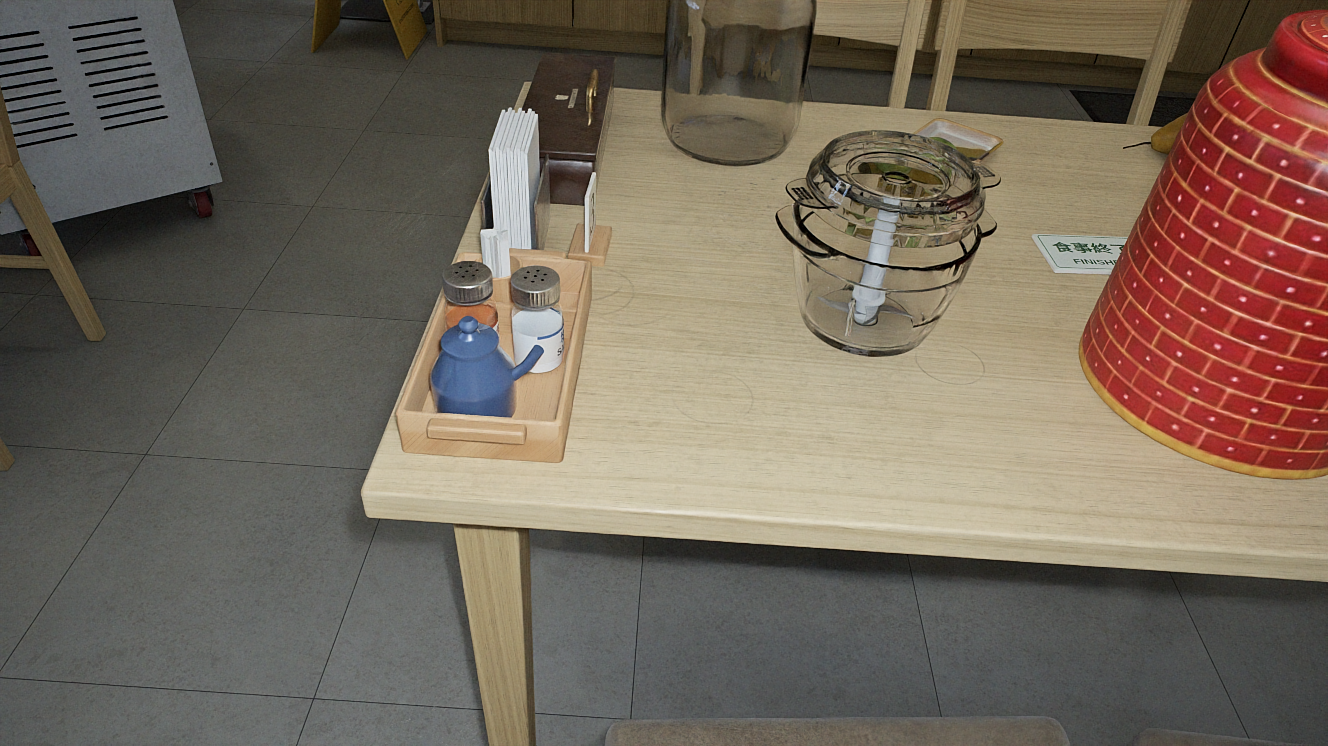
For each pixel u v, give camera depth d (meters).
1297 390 0.664
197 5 3.398
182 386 1.794
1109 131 1.212
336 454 1.677
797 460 0.702
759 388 0.765
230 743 1.249
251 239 2.209
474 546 0.761
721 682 1.364
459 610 1.434
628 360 0.784
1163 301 0.702
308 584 1.455
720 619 1.449
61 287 1.798
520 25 3.233
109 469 1.617
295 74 2.969
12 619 1.376
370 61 3.086
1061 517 0.672
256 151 2.552
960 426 0.743
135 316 1.955
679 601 1.471
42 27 1.814
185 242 2.183
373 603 1.435
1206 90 0.673
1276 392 0.669
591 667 1.370
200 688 1.308
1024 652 1.434
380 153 2.585
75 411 1.724
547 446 0.673
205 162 2.145
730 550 1.558
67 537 1.499
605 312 0.835
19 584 1.424
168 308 1.983
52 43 1.838
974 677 1.395
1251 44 3.110
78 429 1.688
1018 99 3.155
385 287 2.088
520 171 0.820
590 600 1.463
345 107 2.801
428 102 2.863
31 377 1.789
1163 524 0.673
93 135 1.972
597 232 0.919
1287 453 0.697
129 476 1.608
